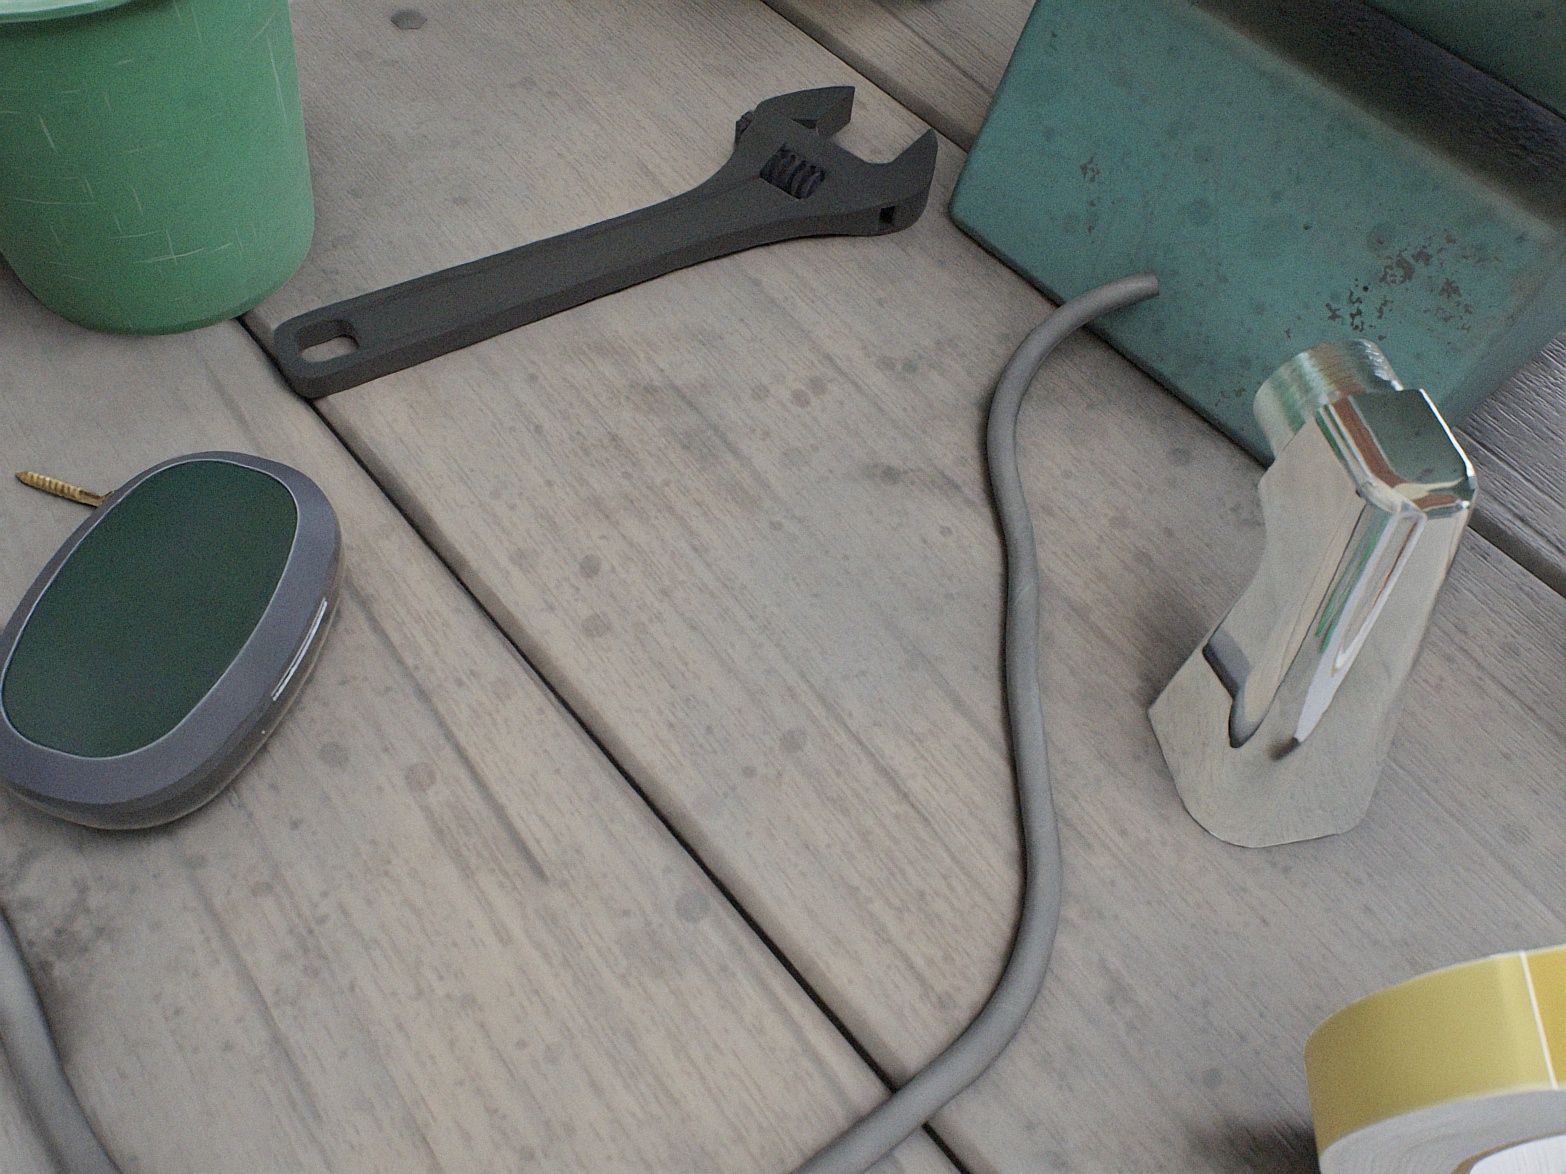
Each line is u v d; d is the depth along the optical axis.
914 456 0.339
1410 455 0.232
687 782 0.282
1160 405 0.357
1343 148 0.304
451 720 0.286
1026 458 0.342
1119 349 0.364
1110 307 0.341
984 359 0.361
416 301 0.347
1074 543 0.327
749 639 0.304
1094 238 0.356
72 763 0.246
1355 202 0.305
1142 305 0.353
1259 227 0.323
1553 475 0.353
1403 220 0.299
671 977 0.258
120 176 0.296
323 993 0.251
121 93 0.279
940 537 0.325
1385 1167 0.207
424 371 0.343
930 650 0.306
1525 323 0.309
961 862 0.276
